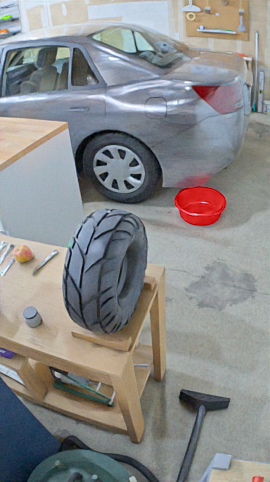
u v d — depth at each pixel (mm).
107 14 4192
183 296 2086
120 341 974
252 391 1570
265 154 3405
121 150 2571
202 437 1417
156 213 2728
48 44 2276
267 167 3195
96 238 848
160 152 2403
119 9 4093
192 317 1963
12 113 2554
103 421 1331
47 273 1246
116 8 4092
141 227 991
